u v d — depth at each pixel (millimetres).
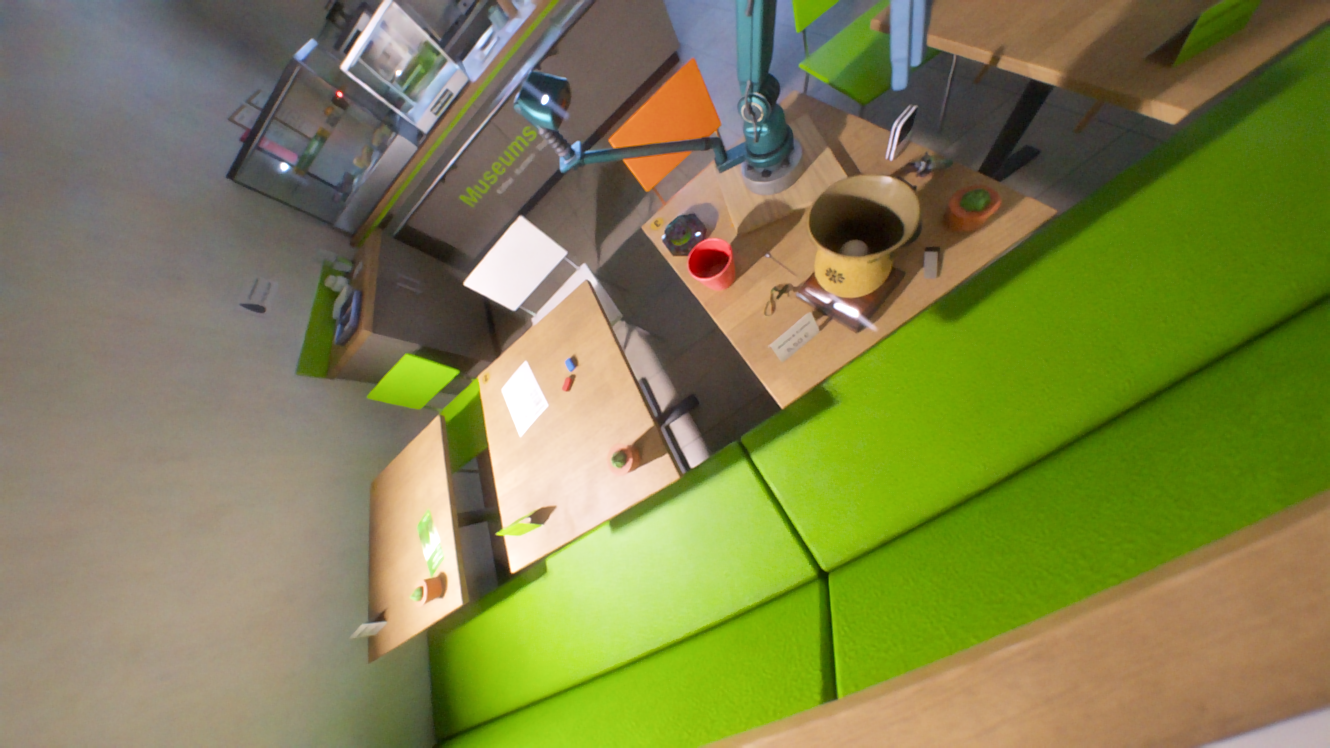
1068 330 611
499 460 947
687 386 1505
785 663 474
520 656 1004
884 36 1045
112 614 760
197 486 1015
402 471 1211
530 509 829
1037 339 632
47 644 674
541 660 963
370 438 1571
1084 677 231
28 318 927
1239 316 501
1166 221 580
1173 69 450
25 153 1134
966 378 674
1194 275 542
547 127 516
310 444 1351
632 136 1071
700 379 1483
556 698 886
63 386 909
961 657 276
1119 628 230
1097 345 583
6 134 1120
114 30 1724
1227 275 521
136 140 1488
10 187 1053
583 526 735
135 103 1586
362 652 1082
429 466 1126
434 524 1012
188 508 971
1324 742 170
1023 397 617
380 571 1089
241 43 2580
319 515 1229
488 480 1972
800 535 768
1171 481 346
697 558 838
